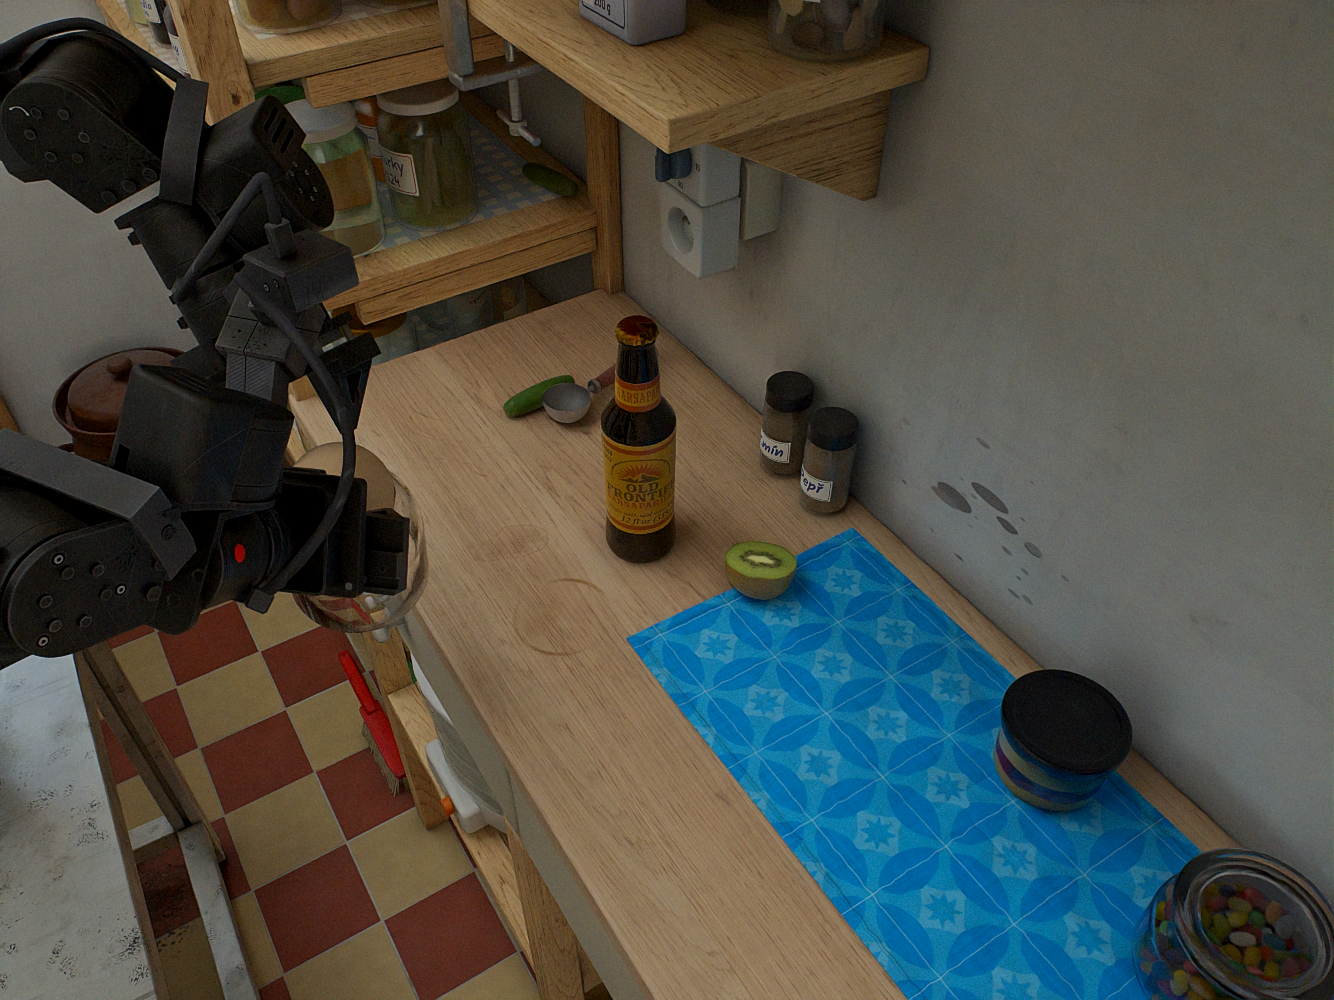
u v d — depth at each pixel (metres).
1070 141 0.643
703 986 0.671
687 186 0.890
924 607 0.891
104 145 0.578
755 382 1.072
